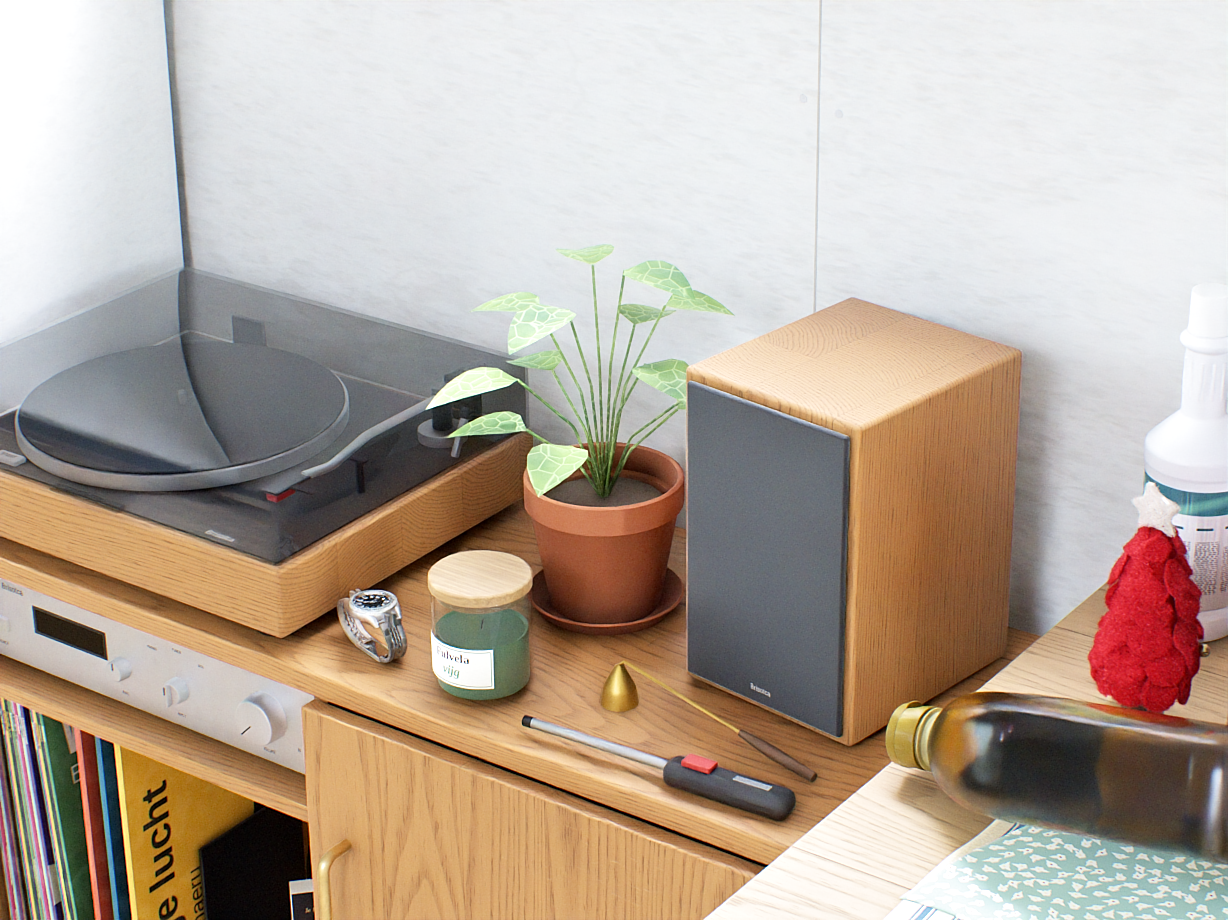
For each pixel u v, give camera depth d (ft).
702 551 6.965
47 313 8.493
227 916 8.650
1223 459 6.527
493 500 7.955
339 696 7.218
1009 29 6.918
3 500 7.812
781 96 7.399
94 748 8.229
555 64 7.818
